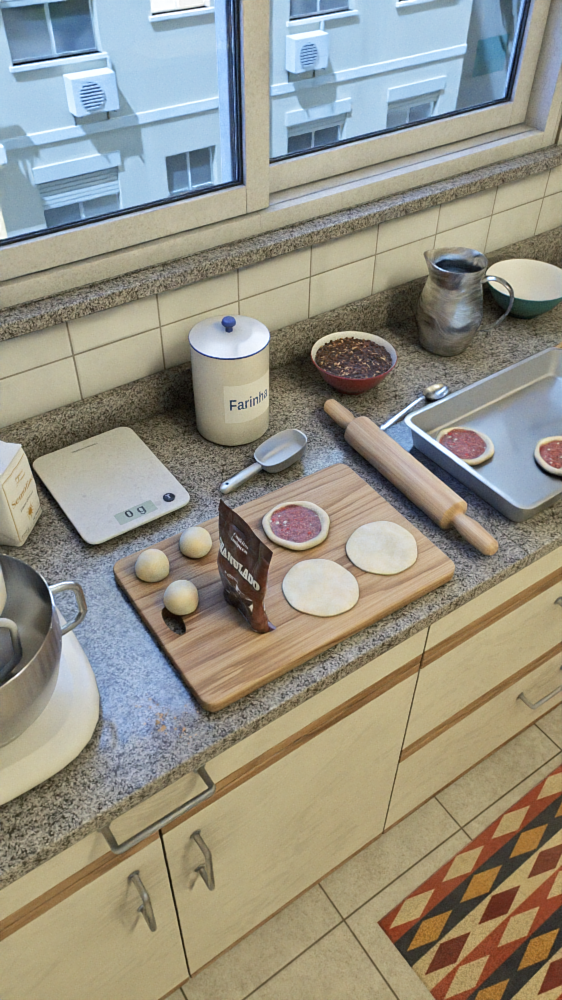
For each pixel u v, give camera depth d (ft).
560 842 5.703
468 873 5.536
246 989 5.029
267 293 4.490
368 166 4.662
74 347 3.963
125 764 2.930
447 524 3.776
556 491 3.791
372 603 3.407
